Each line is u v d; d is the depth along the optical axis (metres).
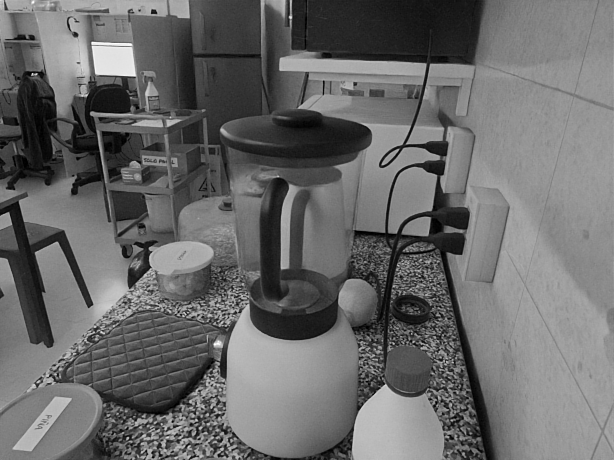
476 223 0.584
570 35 0.429
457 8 0.853
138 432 0.546
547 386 0.406
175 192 2.568
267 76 4.988
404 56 1.122
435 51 0.889
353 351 0.517
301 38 0.923
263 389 0.477
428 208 1.031
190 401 0.594
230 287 0.858
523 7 0.592
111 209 2.661
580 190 0.377
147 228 2.915
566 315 0.381
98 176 4.005
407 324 0.763
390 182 1.022
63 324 2.208
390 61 0.909
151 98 2.816
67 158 4.250
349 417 0.530
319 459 0.518
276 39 4.698
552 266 0.420
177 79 4.511
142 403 0.576
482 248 0.596
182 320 0.738
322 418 0.494
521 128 0.552
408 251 1.019
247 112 4.553
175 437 0.541
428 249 1.031
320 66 0.918
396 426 0.348
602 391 0.314
